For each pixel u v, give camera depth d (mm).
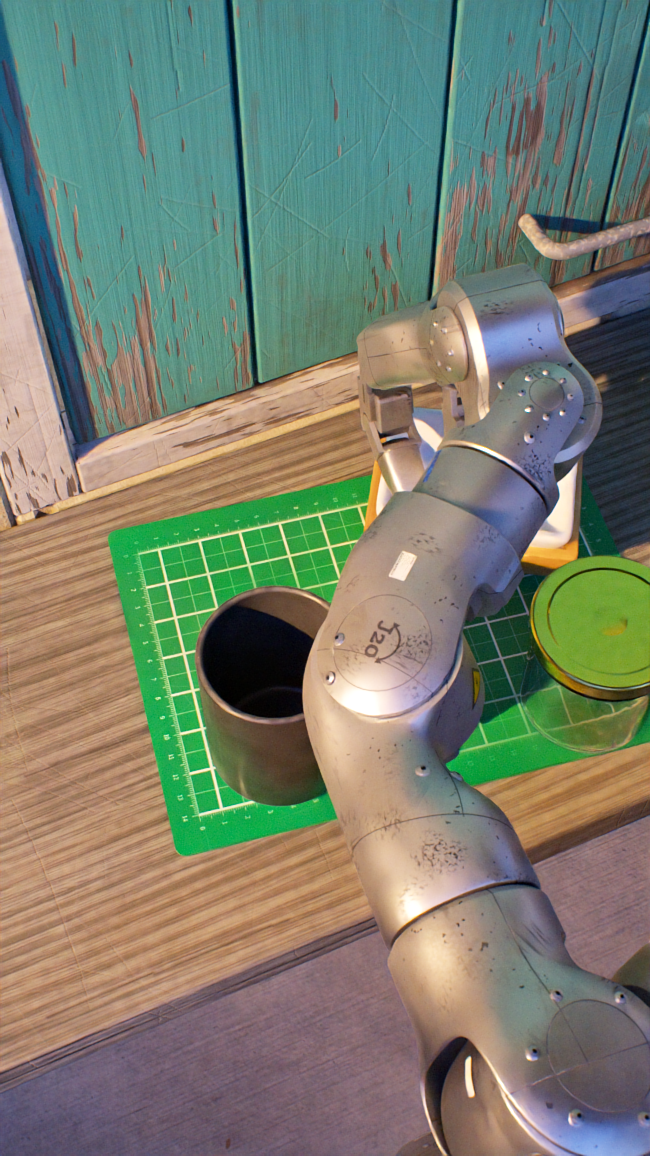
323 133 713
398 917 512
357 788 546
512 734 763
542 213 833
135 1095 1551
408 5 670
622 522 841
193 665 790
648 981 502
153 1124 1534
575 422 604
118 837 737
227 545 834
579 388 608
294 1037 1582
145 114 658
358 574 584
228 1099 1547
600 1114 452
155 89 649
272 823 737
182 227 725
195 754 759
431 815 523
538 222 838
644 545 832
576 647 689
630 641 691
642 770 753
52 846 734
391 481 770
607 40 741
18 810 746
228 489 859
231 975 700
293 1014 1596
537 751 757
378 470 816
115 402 814
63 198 678
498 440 594
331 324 838
